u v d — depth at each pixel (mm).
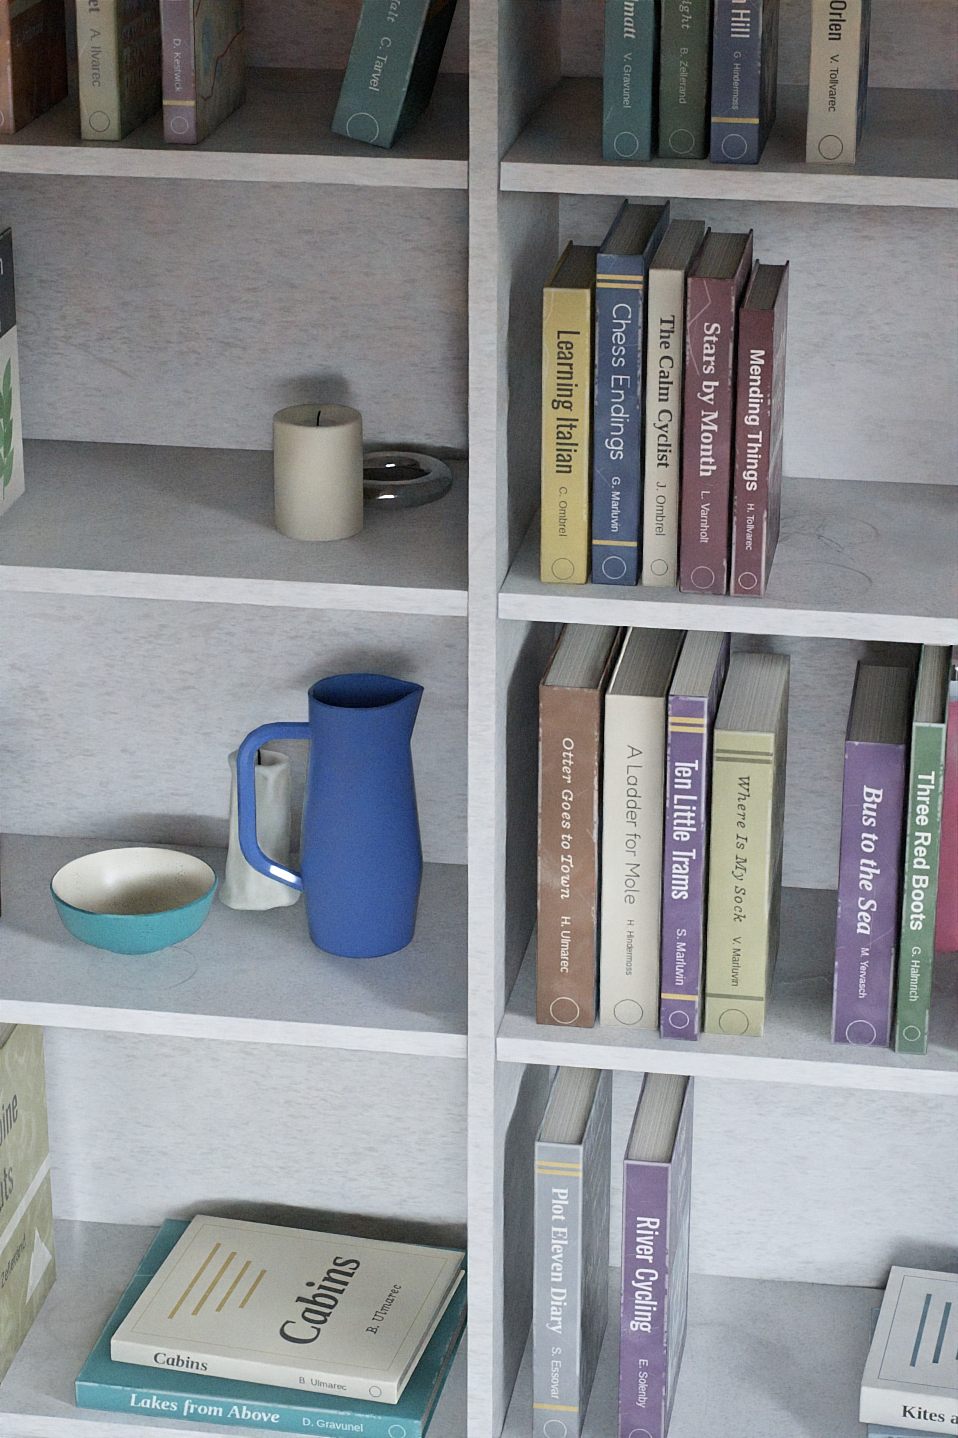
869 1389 2361
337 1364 2420
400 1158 2625
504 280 2087
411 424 2399
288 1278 2531
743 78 2008
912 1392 2355
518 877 2325
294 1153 2639
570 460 2121
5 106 2098
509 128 2068
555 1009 2266
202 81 2078
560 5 2266
